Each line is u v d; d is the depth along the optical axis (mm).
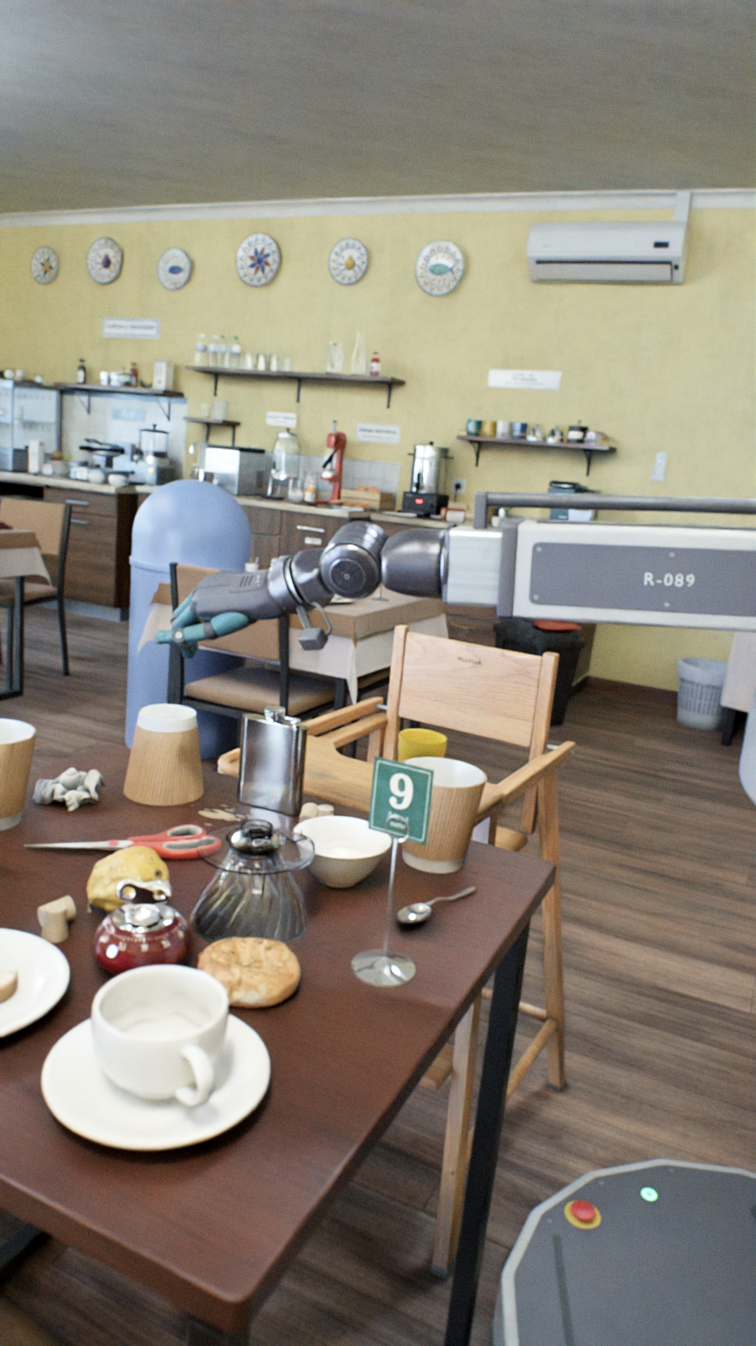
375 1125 659
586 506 909
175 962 806
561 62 3385
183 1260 529
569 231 4895
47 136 4788
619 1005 2191
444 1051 1446
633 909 2689
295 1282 1373
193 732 1202
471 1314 1243
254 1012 773
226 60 3639
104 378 6400
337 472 5790
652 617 875
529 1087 1869
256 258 5911
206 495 3457
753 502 872
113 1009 679
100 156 5078
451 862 1064
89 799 1166
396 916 955
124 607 6125
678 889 2848
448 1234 1402
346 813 1214
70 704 4176
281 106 4100
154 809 1172
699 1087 1913
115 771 1292
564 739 4336
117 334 6472
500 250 5256
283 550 5454
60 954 798
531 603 900
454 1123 1407
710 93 3527
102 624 5978
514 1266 1138
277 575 989
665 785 3814
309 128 4360
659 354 4982
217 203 5906
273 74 3742
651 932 2561
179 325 6250
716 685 4638
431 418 5587
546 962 1782
